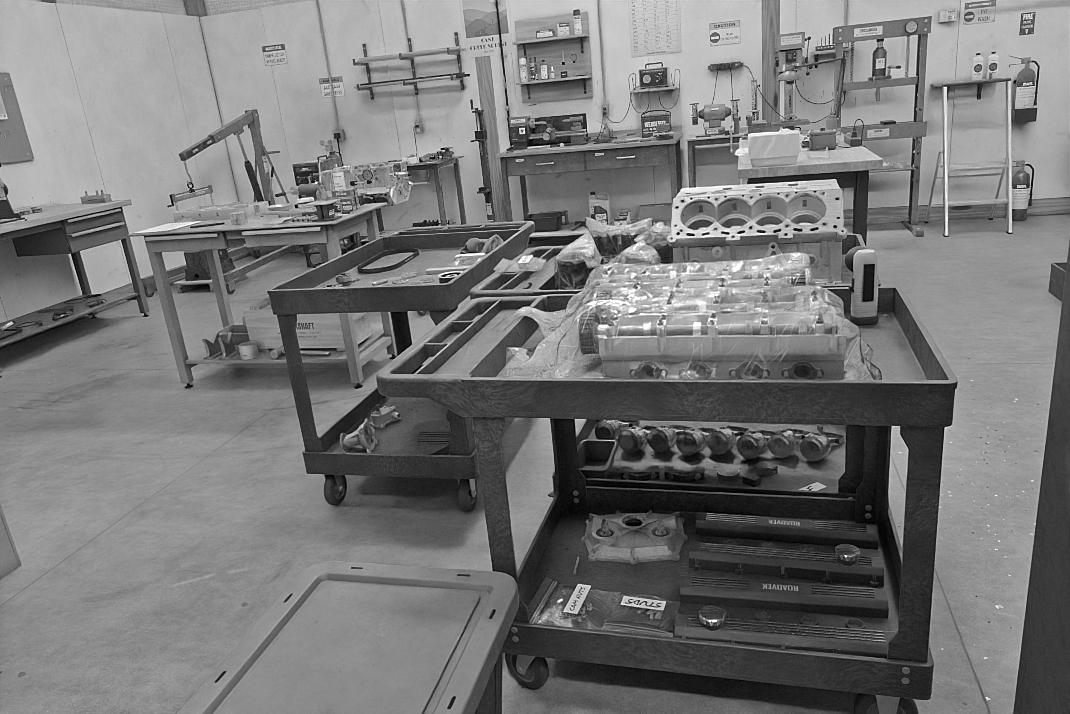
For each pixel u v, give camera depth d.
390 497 2.916
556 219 6.920
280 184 7.809
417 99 7.401
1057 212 6.417
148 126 6.994
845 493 2.168
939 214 6.636
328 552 2.594
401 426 3.091
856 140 4.020
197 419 3.884
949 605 2.052
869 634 1.660
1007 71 6.175
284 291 2.579
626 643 1.707
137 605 2.412
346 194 4.035
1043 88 6.154
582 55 6.889
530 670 1.895
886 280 5.058
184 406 4.082
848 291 1.954
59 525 2.961
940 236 6.094
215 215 4.278
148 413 4.034
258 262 7.043
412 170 6.967
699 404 1.478
